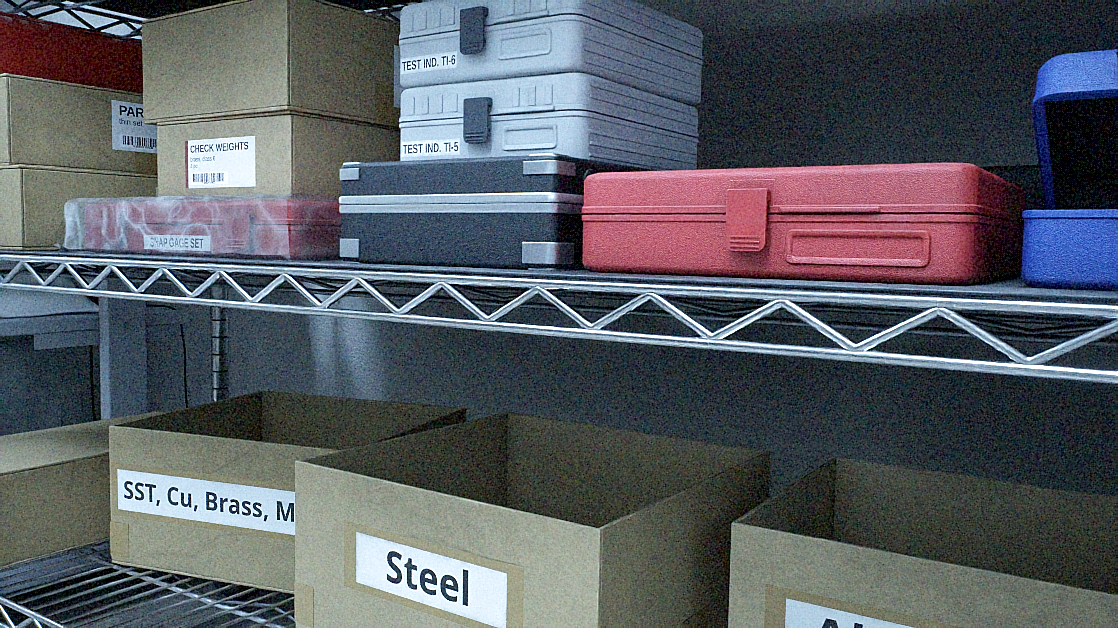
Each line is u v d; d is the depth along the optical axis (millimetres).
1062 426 919
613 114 665
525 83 652
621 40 673
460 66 683
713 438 1131
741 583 654
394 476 894
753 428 1102
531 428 1018
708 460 896
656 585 692
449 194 598
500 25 659
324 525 779
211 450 915
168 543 941
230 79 822
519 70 653
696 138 785
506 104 662
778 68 1060
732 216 483
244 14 805
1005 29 928
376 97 862
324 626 786
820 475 819
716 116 1106
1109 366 894
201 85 846
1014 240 555
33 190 887
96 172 939
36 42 959
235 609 861
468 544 688
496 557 673
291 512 886
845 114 1021
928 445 991
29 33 953
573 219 573
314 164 811
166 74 877
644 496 940
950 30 956
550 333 504
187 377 1722
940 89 965
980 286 437
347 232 652
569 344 1242
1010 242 540
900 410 1006
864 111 1009
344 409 1145
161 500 940
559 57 632
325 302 601
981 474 963
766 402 1091
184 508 931
